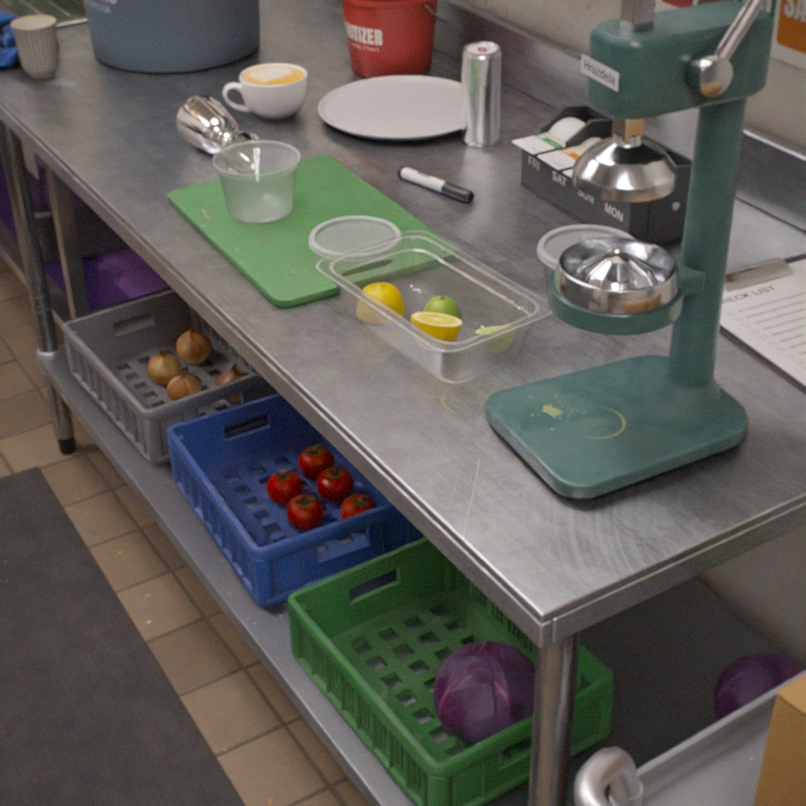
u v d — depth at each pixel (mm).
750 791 1049
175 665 2378
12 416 3060
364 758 1864
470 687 1799
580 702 1792
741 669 1827
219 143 1934
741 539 1263
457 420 1403
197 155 2014
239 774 2167
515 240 1756
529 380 1467
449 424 1397
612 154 1183
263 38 2477
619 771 971
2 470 2884
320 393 1452
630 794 1004
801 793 906
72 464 2899
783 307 1585
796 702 885
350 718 1895
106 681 2341
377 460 1349
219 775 2159
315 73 2311
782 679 1801
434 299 1566
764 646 2037
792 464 1328
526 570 1200
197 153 2021
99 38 2336
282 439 2472
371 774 1840
